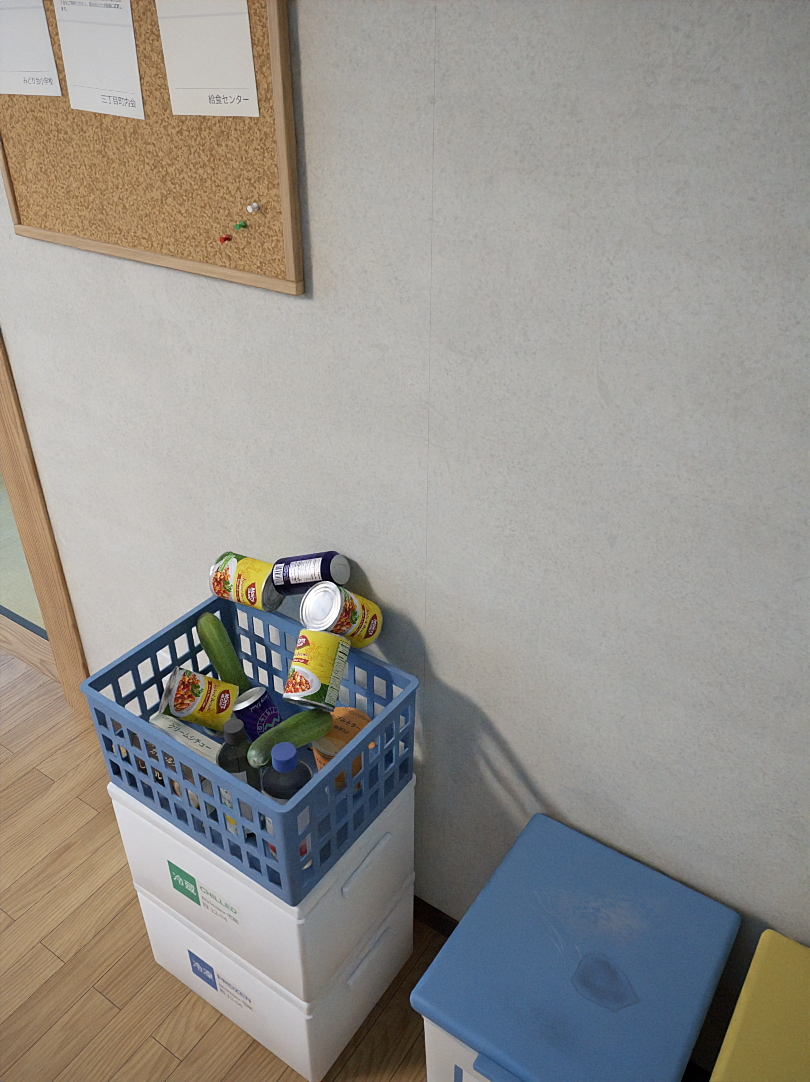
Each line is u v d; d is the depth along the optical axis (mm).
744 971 1210
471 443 1068
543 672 1173
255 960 1297
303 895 1150
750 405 850
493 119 869
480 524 1119
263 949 1262
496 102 859
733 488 899
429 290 1003
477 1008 1010
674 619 1013
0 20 1189
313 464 1249
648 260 843
